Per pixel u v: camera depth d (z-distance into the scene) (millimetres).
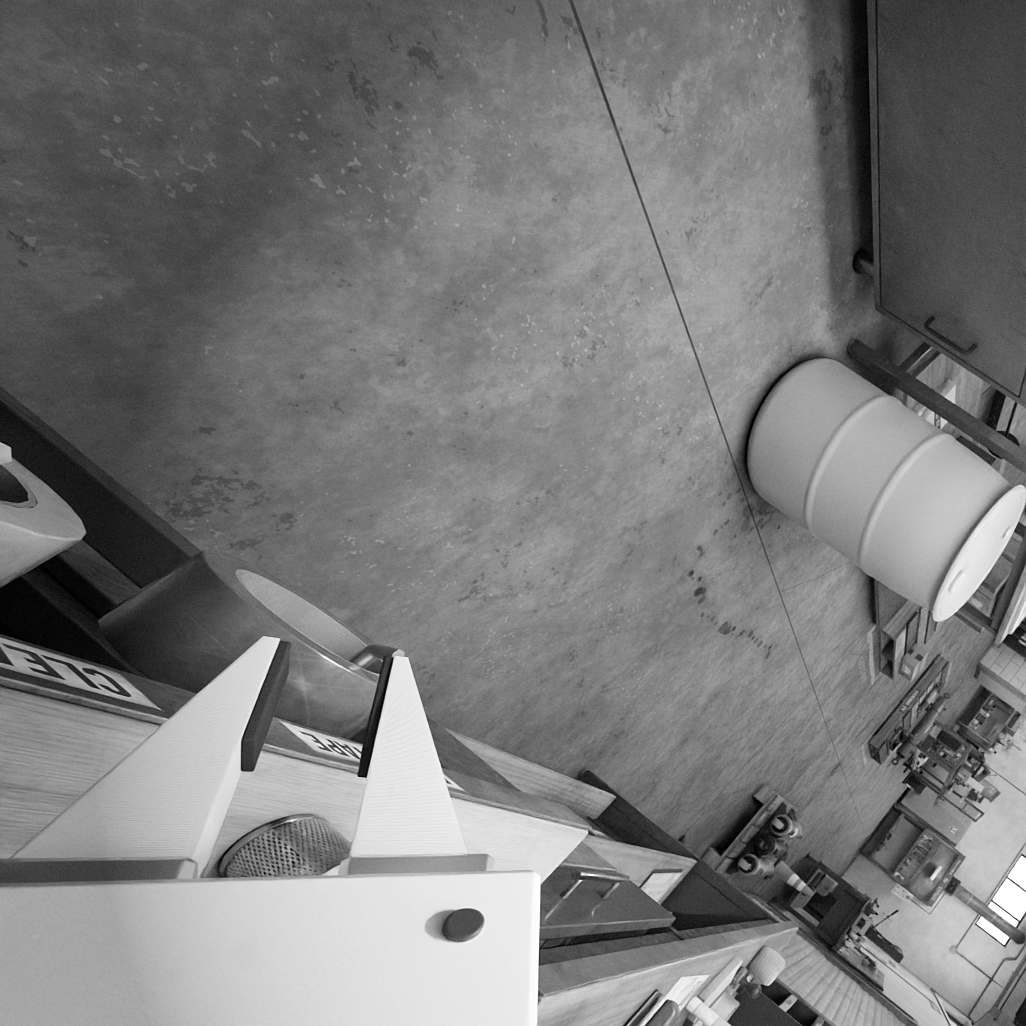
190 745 127
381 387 968
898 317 1718
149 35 625
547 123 943
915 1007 7788
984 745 13958
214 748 129
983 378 1702
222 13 652
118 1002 84
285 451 916
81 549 801
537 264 1048
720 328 1459
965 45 1112
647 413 1430
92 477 512
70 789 199
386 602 1182
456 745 1110
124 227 681
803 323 1689
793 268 1538
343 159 788
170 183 689
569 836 486
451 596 1291
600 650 1805
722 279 1381
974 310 1545
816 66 1260
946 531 1654
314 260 820
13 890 85
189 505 863
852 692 4504
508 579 1384
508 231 984
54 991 82
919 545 1677
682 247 1253
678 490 1673
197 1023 87
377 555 1116
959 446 1755
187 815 119
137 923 90
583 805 1938
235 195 732
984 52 1102
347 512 1033
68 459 514
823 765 5149
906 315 1694
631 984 744
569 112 957
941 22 1107
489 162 912
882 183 1426
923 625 4463
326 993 96
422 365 996
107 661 598
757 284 1473
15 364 675
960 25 1093
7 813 189
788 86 1235
